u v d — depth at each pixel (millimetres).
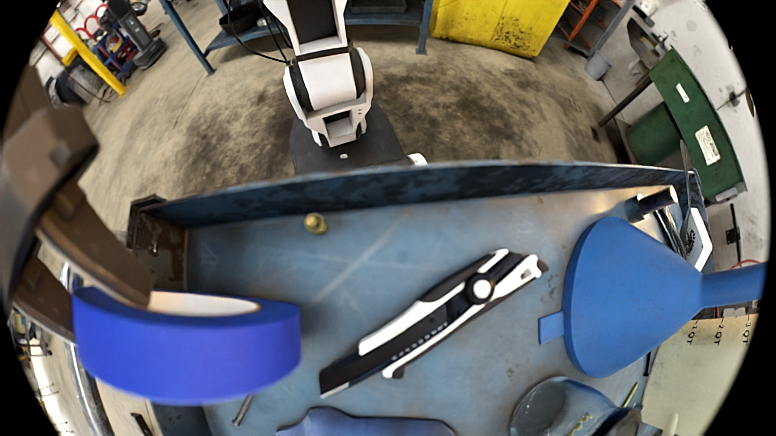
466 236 157
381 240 156
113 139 1230
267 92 1231
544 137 1157
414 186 131
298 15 307
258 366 59
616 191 170
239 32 1157
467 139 1130
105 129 1298
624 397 104
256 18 1131
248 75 1293
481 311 132
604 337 102
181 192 1048
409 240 156
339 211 160
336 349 136
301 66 371
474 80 1264
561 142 1155
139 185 1069
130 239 95
